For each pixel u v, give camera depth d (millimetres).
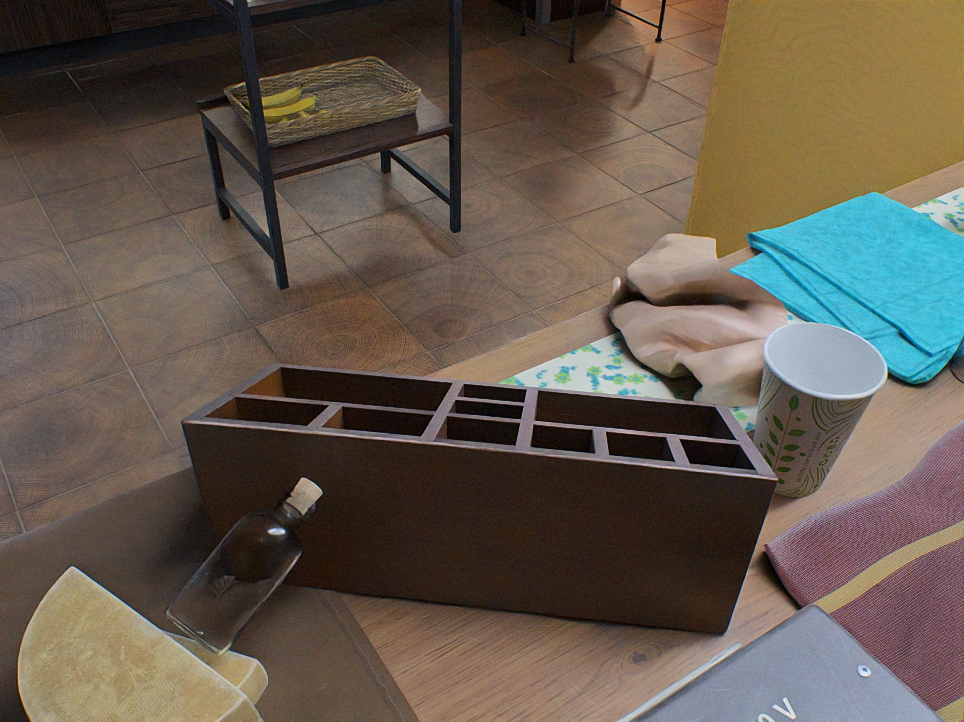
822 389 655
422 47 3748
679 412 625
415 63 3617
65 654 455
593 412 635
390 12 4062
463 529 528
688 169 2968
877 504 645
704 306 753
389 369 2170
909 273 846
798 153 2057
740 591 535
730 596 538
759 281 845
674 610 553
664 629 567
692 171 2958
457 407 590
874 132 1908
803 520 637
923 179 1024
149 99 3317
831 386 649
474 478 499
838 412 585
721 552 514
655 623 564
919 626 569
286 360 2190
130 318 2307
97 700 435
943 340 774
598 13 4095
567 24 3981
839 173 2007
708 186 2279
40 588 581
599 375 751
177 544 611
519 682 538
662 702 447
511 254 2563
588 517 508
